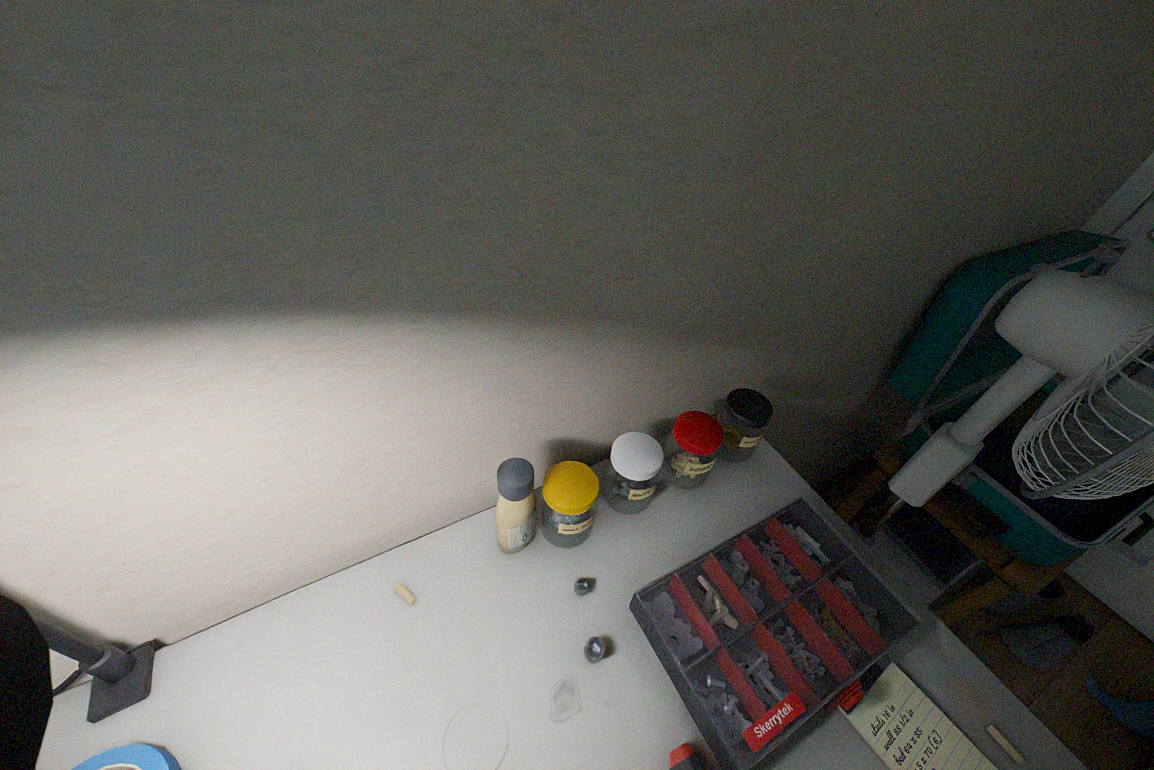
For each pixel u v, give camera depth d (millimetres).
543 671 514
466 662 513
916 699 529
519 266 439
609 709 496
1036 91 689
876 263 796
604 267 494
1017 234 1033
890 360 1176
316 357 396
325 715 471
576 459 722
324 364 404
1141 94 866
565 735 477
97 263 287
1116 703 1258
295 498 487
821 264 709
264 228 316
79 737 449
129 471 381
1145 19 705
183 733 455
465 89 322
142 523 418
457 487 616
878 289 868
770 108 465
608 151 407
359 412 456
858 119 540
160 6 236
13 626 146
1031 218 1010
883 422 1568
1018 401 685
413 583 564
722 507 680
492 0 297
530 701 494
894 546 1408
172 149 270
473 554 596
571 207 426
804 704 507
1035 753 515
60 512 377
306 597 542
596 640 519
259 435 418
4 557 379
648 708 500
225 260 317
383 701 482
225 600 535
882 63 501
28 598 413
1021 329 619
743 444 703
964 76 585
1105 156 979
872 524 955
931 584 1334
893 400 1446
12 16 220
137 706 466
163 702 469
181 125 266
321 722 467
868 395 1278
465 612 547
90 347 313
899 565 1375
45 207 262
